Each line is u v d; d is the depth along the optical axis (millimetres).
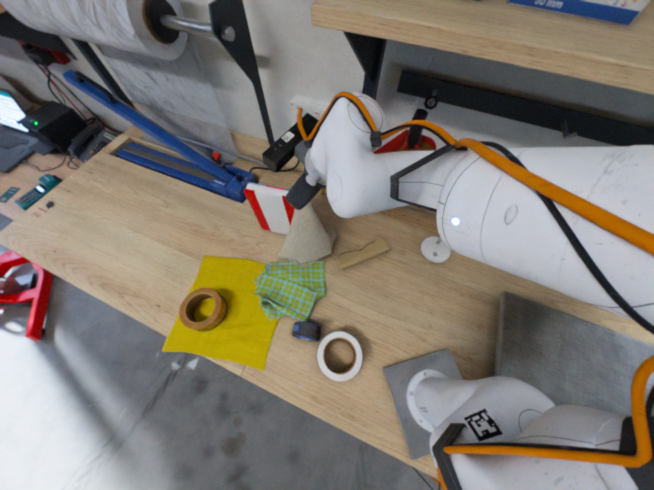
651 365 163
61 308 1520
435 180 284
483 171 150
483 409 301
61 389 1303
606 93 423
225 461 1162
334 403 554
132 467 1147
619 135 428
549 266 123
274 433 1216
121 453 1173
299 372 585
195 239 766
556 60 220
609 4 233
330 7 257
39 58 890
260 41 598
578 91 437
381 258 734
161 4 503
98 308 1521
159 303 666
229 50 519
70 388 1306
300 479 1130
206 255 737
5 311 1508
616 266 99
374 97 544
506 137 553
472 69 475
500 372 546
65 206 830
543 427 222
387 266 721
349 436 1211
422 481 1126
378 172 269
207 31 491
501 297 640
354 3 261
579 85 429
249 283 694
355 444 1195
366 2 263
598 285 107
